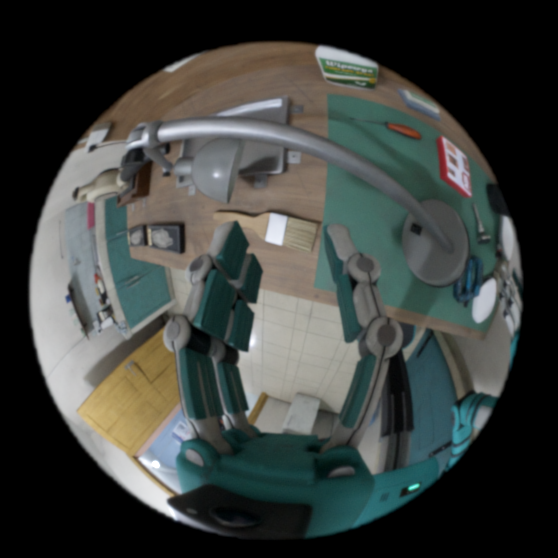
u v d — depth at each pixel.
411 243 0.185
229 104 0.190
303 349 1.510
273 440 0.050
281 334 1.523
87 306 0.946
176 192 0.343
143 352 1.368
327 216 0.259
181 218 0.371
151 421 1.165
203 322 0.056
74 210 0.459
